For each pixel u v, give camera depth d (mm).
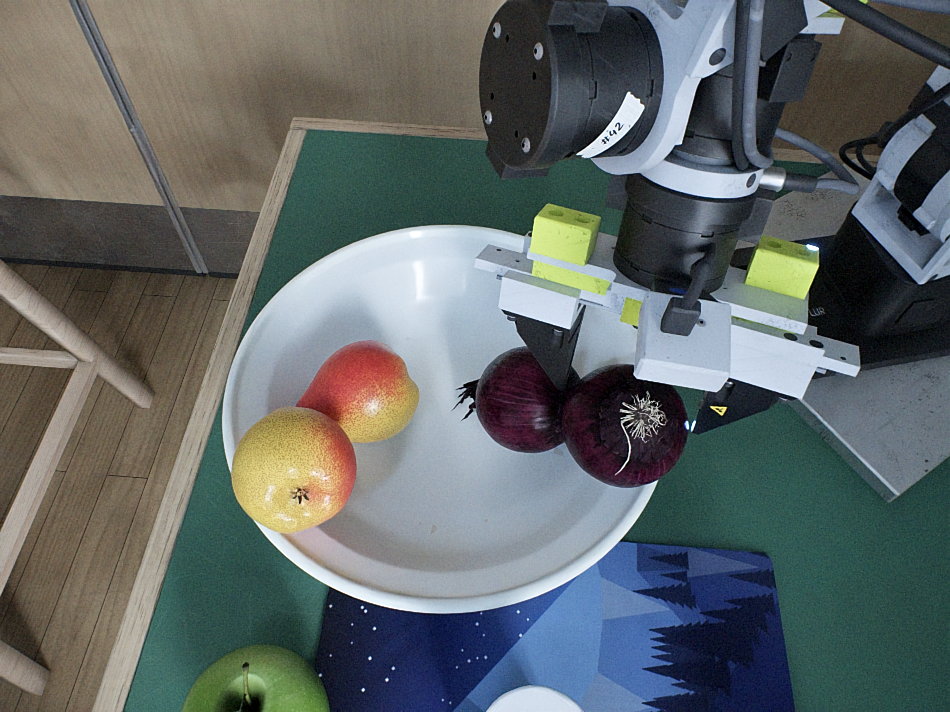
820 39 941
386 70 1034
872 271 512
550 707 302
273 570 460
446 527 470
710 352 281
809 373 340
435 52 1003
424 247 551
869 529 483
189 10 977
